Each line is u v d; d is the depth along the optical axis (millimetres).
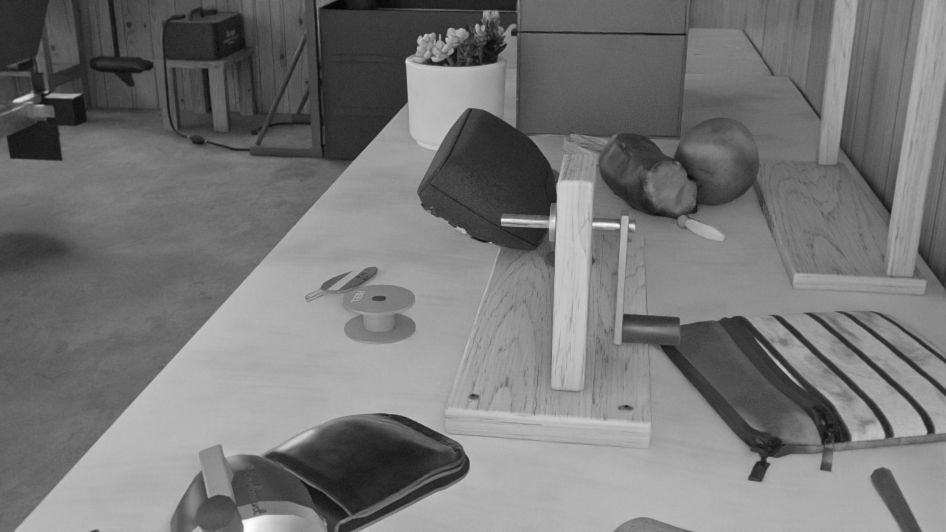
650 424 589
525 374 644
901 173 780
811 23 1482
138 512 538
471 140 841
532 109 1261
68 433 2319
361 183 1086
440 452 568
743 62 1905
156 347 2728
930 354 667
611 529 525
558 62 1238
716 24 2946
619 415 596
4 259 3328
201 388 664
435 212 818
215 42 4771
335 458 543
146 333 2809
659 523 504
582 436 597
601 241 869
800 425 582
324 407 641
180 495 552
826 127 1086
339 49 4265
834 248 865
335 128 4388
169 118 4783
